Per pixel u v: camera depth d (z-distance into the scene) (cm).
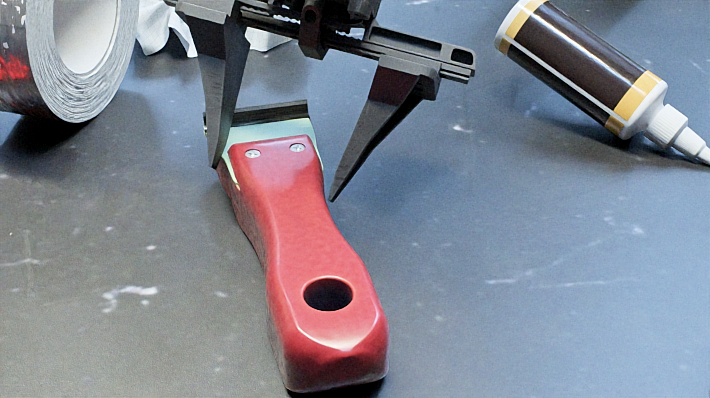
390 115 50.4
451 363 44.8
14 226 52.6
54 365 44.4
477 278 49.6
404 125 61.3
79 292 48.4
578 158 58.5
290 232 46.3
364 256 50.9
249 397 43.0
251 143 52.6
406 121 61.7
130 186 55.7
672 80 66.4
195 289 48.7
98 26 62.4
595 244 51.9
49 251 50.9
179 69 66.7
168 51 68.8
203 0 50.9
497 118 62.1
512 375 44.2
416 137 60.2
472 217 53.7
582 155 58.8
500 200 55.0
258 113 57.3
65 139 59.5
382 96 50.2
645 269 50.3
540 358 45.1
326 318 41.6
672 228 53.1
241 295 48.3
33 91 54.7
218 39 50.7
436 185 56.1
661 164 58.1
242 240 51.8
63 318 46.9
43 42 54.2
